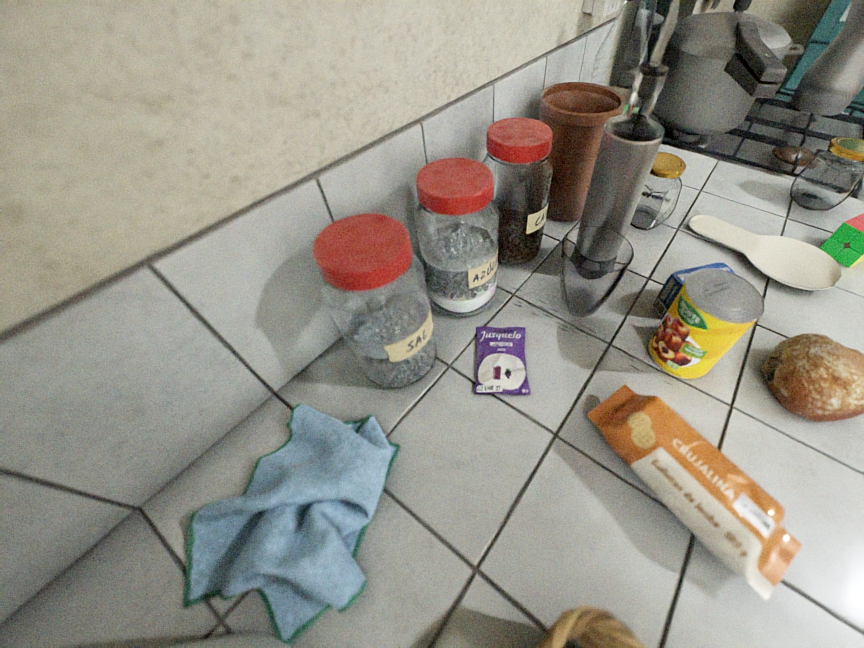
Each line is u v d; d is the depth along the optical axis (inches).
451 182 13.71
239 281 11.89
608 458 13.93
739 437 14.48
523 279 20.03
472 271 15.63
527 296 19.22
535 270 20.65
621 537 12.27
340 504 12.21
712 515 10.82
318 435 13.59
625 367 16.51
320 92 11.69
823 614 11.03
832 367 13.85
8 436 8.85
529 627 10.79
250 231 11.45
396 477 13.44
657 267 20.72
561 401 15.41
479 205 13.67
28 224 7.85
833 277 19.34
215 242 10.74
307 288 14.32
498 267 20.62
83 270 8.93
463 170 14.27
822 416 14.31
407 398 15.44
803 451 14.15
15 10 6.56
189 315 11.06
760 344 17.37
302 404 14.50
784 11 63.23
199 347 11.78
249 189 11.26
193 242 10.31
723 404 15.39
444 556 11.89
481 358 16.49
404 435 14.44
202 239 10.43
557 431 14.70
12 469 9.20
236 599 11.15
